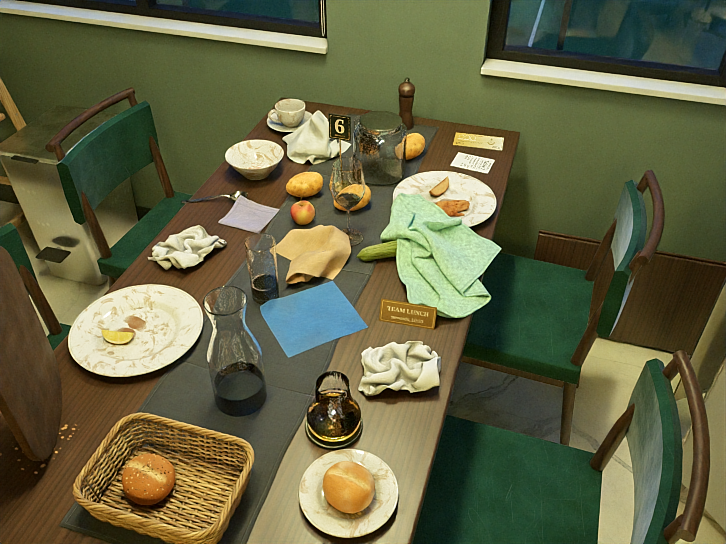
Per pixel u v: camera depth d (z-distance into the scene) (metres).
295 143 1.965
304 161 1.967
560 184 2.260
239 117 2.470
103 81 2.550
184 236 1.669
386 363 1.356
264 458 1.198
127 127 2.101
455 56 2.097
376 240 1.685
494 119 2.187
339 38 2.172
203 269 1.597
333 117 1.736
